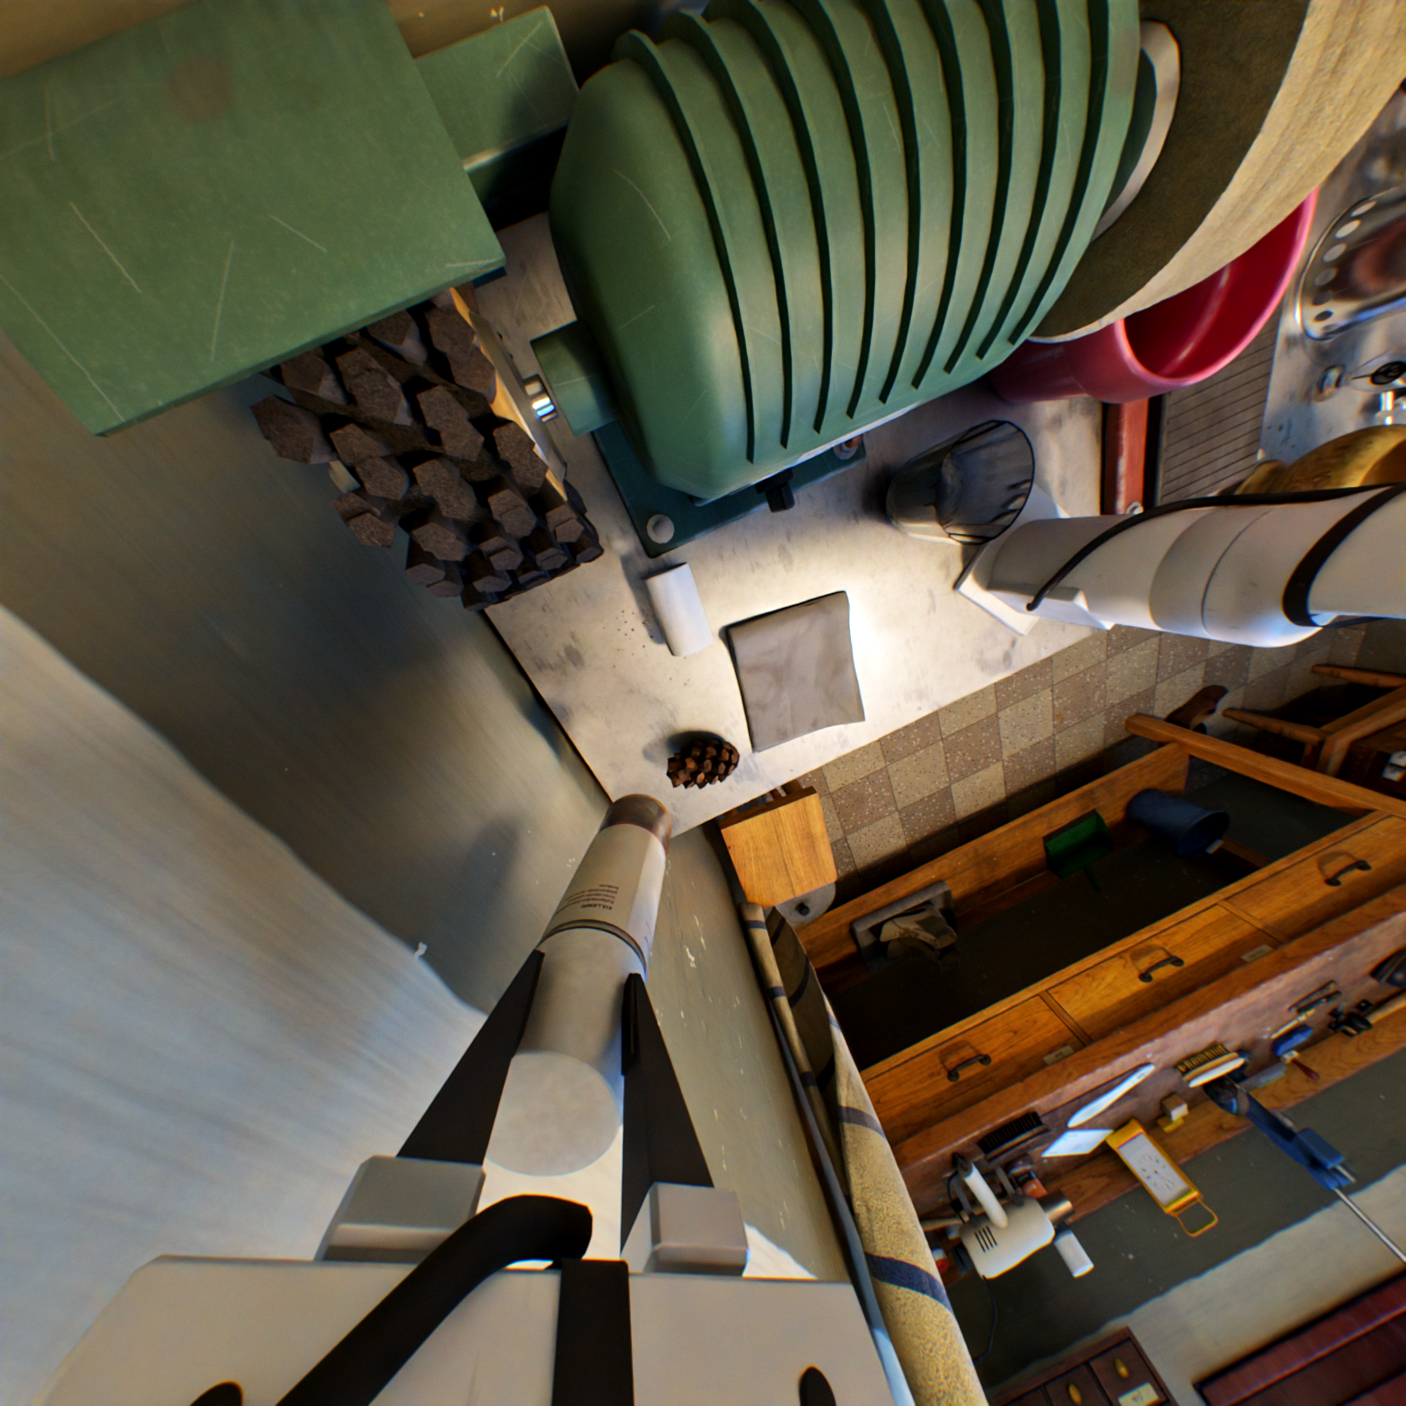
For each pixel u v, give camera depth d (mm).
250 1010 112
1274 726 1690
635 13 201
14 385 125
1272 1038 1067
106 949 94
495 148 131
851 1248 606
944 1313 468
